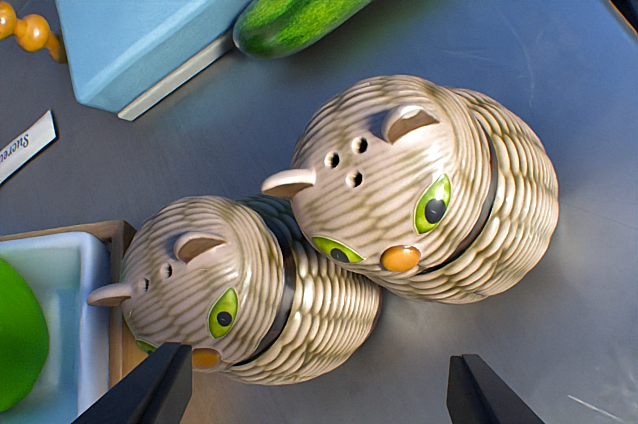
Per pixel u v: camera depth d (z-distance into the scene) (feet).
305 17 0.961
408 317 0.917
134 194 1.197
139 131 1.209
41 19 1.237
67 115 1.314
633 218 0.789
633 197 0.791
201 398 1.074
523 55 0.878
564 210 0.831
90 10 1.131
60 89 1.335
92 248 1.009
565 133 0.840
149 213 1.173
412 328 0.912
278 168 1.050
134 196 1.196
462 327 0.878
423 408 0.891
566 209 0.830
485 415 0.358
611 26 0.825
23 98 1.393
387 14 0.986
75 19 1.148
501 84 0.889
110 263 1.040
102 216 1.231
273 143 1.060
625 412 0.767
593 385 0.789
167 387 0.378
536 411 0.819
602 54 0.827
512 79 0.882
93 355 0.990
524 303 0.842
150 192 1.178
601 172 0.813
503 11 0.898
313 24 0.969
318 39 1.001
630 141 0.800
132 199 1.198
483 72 0.903
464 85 0.915
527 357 0.832
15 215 1.361
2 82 1.439
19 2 3.204
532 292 0.839
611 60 0.821
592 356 0.794
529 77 0.871
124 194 1.209
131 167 1.208
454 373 0.419
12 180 1.379
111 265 1.034
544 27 0.868
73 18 1.151
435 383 0.887
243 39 1.008
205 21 1.046
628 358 0.773
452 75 0.925
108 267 1.040
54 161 1.317
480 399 0.379
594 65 0.831
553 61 0.858
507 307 0.852
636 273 0.780
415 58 0.956
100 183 1.244
